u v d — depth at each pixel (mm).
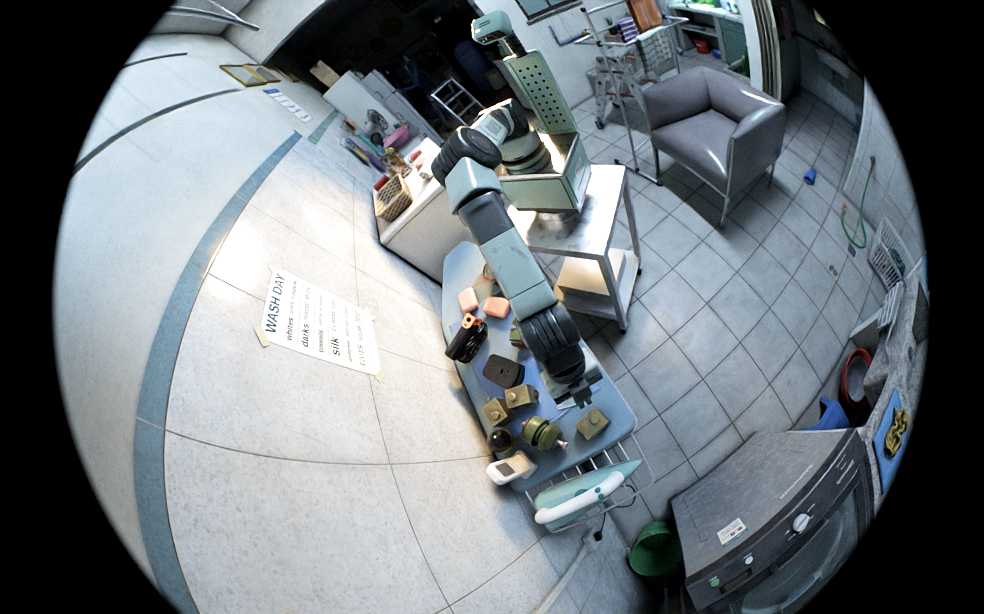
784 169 1026
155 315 181
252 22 608
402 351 735
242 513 162
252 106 695
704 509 571
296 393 371
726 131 951
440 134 3918
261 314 393
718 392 1027
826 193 749
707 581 227
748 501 391
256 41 787
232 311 332
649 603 576
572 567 533
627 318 1454
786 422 718
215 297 308
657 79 1469
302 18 865
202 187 350
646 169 1721
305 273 573
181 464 126
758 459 554
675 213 1490
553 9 1497
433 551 347
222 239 369
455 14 5995
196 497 119
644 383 1271
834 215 700
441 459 559
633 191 1721
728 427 926
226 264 359
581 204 822
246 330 344
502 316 850
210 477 156
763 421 813
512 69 563
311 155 988
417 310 981
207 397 218
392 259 1083
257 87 814
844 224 628
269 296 431
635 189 1717
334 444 371
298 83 1578
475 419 803
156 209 209
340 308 617
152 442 100
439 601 259
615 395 613
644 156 1769
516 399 678
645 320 1392
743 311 1074
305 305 514
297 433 324
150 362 146
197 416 188
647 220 1589
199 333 251
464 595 297
